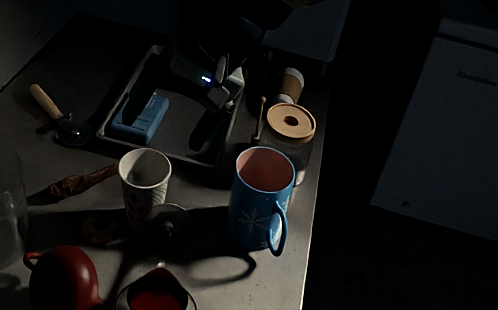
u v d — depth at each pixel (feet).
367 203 7.335
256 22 1.816
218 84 1.664
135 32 3.947
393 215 7.242
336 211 7.117
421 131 6.254
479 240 7.158
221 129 3.250
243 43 1.784
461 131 6.133
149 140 3.003
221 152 2.967
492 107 5.861
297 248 2.650
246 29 1.770
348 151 8.133
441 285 6.465
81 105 3.206
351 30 8.257
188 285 2.383
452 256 6.855
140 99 1.943
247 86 3.658
